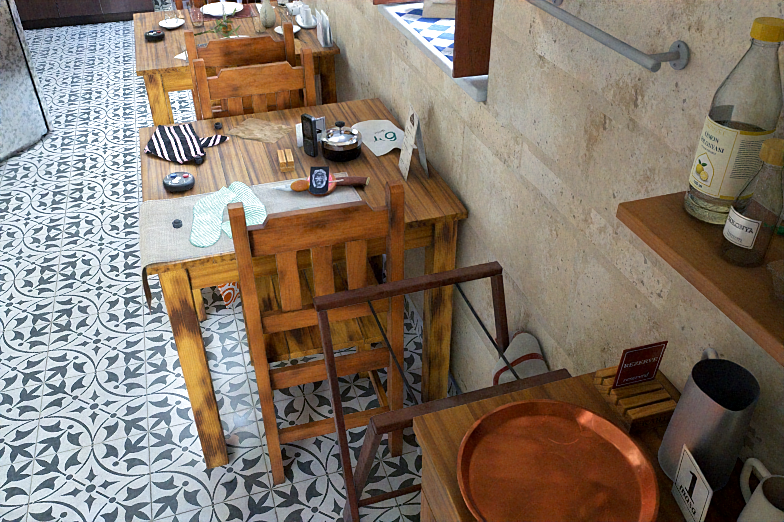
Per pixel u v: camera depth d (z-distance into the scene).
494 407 1.061
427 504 1.113
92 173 3.536
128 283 2.773
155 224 1.716
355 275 1.651
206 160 2.007
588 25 1.040
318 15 2.813
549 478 0.950
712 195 0.791
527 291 1.569
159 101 2.721
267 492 1.966
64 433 2.145
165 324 2.566
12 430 2.155
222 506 1.929
